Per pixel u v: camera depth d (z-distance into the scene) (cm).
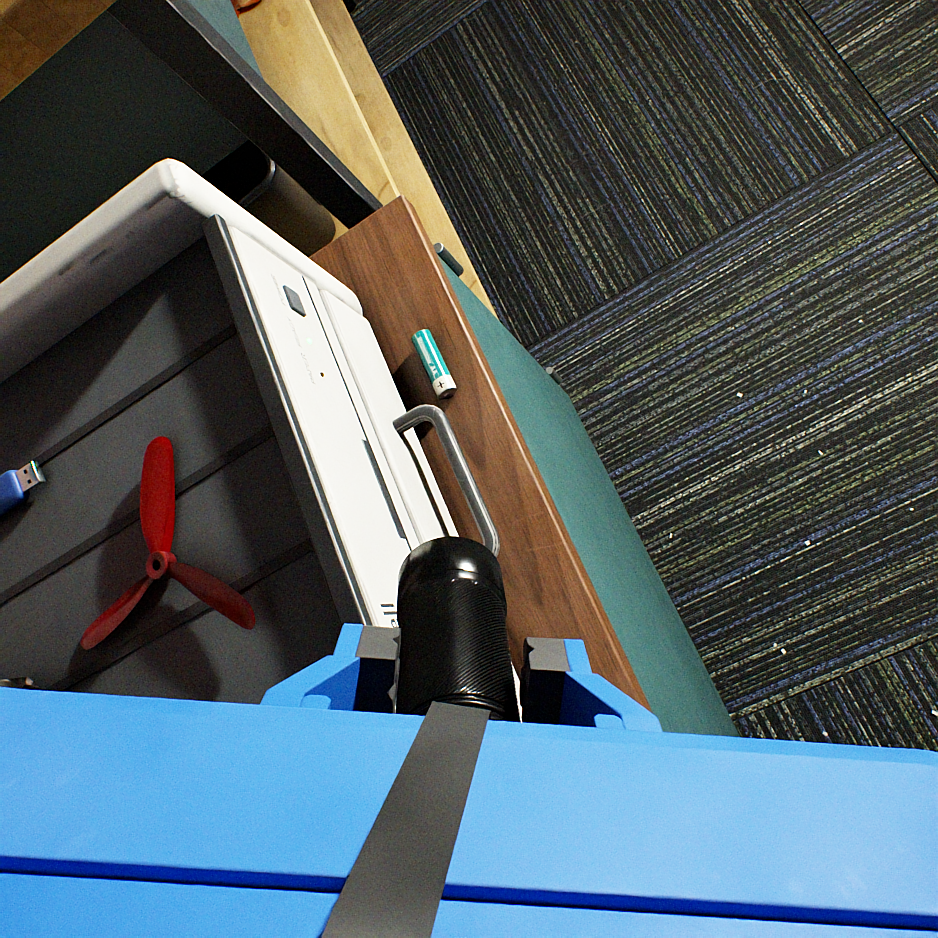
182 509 36.8
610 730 13.8
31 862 10.2
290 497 34.6
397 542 38.3
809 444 99.6
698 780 12.6
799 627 96.4
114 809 11.0
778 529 99.2
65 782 11.5
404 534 39.5
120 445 39.0
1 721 12.6
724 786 12.5
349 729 13.1
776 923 10.4
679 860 10.9
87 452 39.8
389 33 137.5
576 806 11.8
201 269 39.0
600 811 11.7
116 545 37.9
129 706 13.3
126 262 38.8
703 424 105.1
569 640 18.4
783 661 96.4
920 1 103.9
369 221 56.0
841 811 12.1
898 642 92.1
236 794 11.5
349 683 16.8
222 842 10.6
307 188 58.3
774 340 103.4
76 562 38.7
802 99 107.6
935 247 98.0
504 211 122.4
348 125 82.6
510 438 49.0
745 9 113.1
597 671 44.4
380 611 32.9
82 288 39.2
